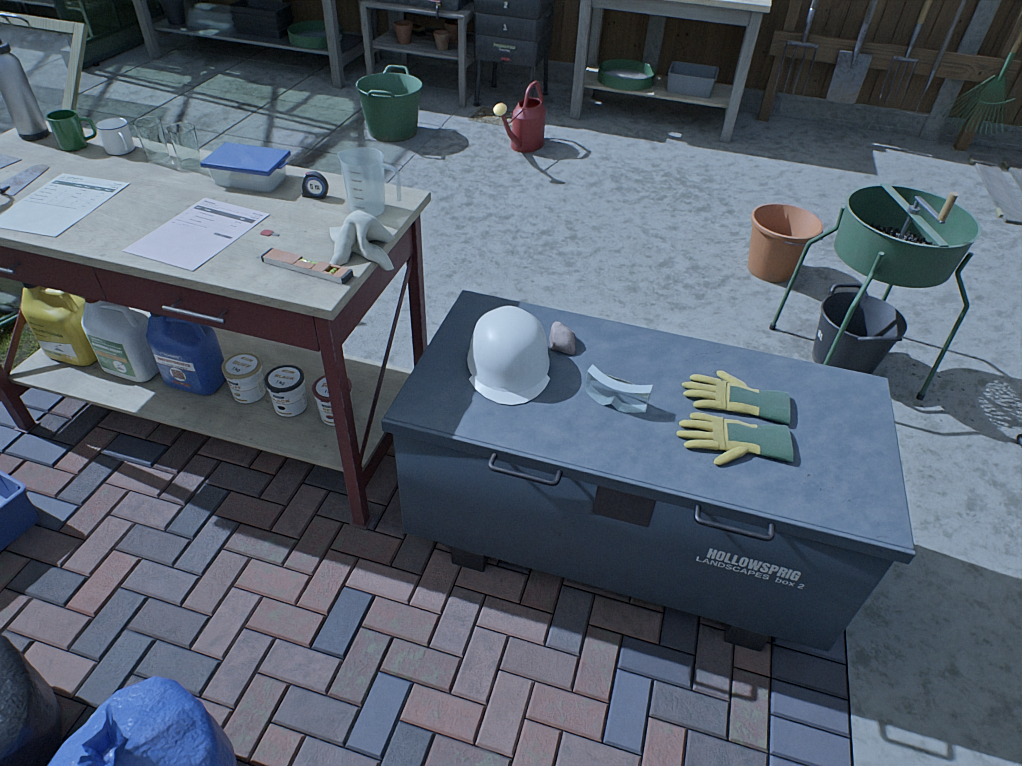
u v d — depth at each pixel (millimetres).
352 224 1685
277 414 2211
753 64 4620
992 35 4154
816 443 1693
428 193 1969
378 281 1870
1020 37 3945
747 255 3424
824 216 3749
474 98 4791
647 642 1922
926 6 3974
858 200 2555
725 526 1519
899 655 1917
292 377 2160
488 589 2017
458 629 1923
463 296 2084
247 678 1801
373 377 2357
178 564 2038
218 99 4602
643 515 1660
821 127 4658
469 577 2044
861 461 1656
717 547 1676
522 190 3830
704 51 4651
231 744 1595
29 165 1996
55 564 2026
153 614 1921
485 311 2033
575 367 1865
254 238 1757
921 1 4148
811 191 3960
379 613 1949
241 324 1714
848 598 1658
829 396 1821
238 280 1621
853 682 1856
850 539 1493
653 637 1928
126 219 1800
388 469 2333
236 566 2041
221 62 5115
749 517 1539
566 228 3547
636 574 1841
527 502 1777
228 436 2134
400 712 1758
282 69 5057
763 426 1701
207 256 1686
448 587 2017
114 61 5041
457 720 1744
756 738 1741
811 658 1902
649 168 4096
